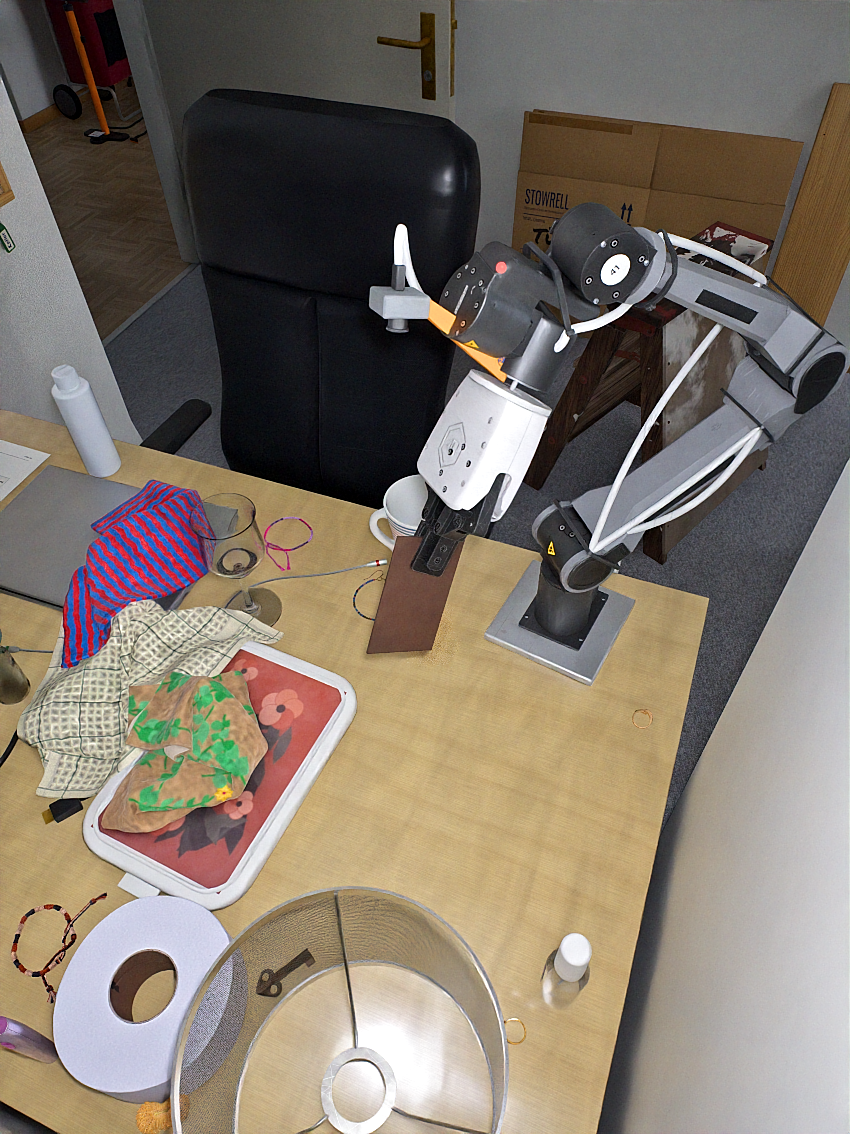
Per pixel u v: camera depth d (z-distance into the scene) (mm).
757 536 2054
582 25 2111
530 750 850
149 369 2610
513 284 575
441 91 2142
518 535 2077
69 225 3304
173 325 2782
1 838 800
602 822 796
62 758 841
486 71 2279
